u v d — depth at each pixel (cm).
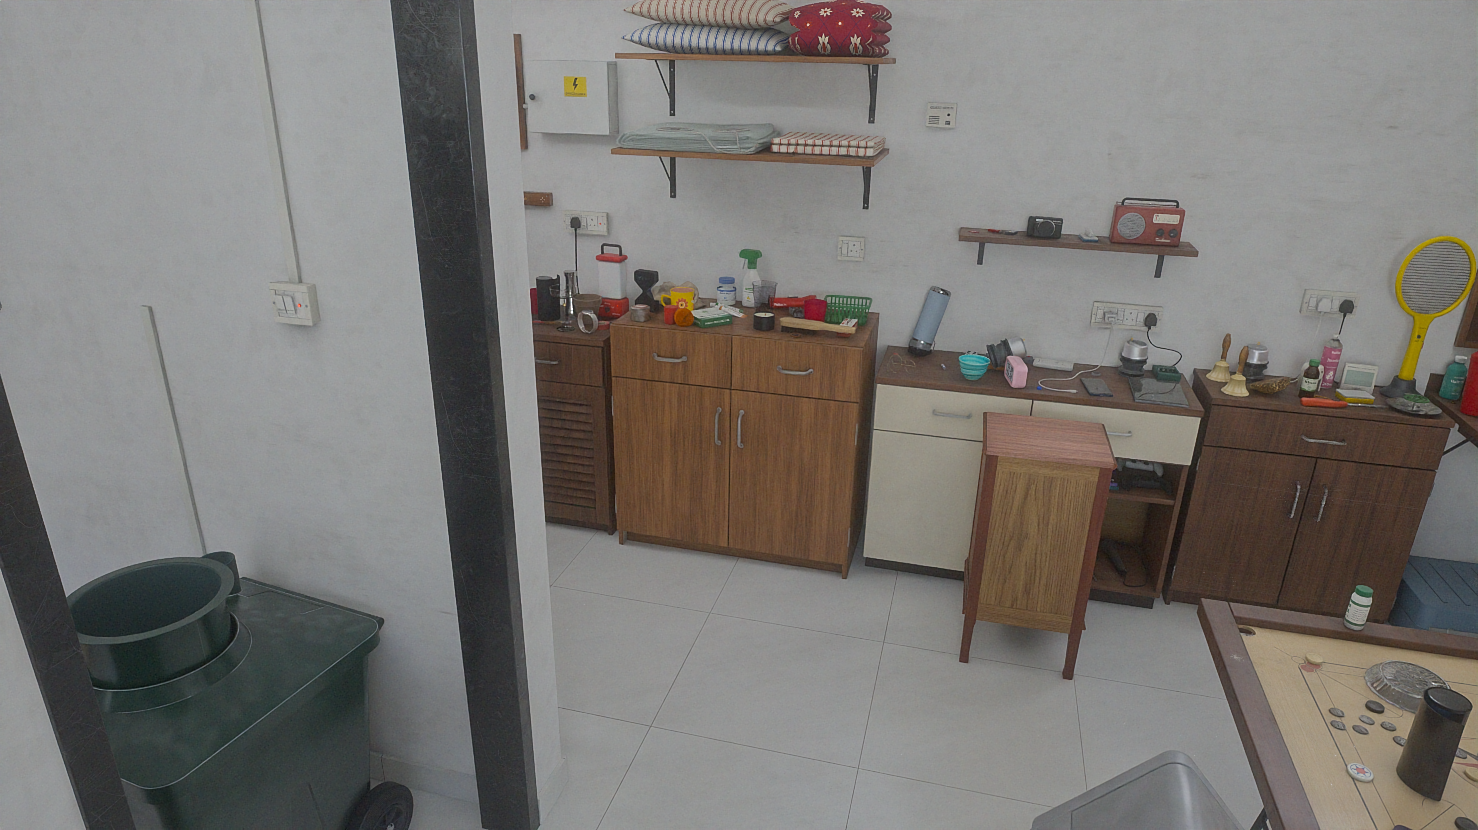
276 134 181.3
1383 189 289.4
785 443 323.8
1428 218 289.0
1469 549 321.0
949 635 307.6
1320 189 294.1
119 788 106.0
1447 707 153.4
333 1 169.0
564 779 240.2
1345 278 301.2
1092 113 303.7
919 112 317.8
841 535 331.0
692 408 328.6
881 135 323.8
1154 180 306.0
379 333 192.6
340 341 196.0
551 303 354.2
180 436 218.2
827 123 327.2
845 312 341.1
